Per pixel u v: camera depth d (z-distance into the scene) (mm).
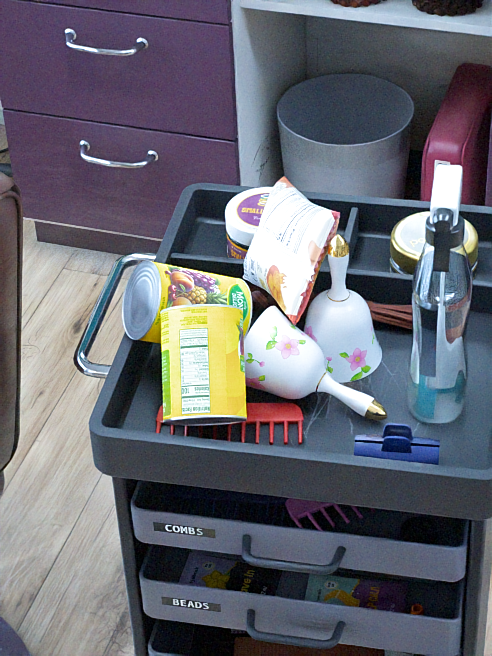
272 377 1467
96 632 2300
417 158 3123
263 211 1563
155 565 1614
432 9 2483
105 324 2844
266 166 2890
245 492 1427
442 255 1340
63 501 2506
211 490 1559
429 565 1457
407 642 1532
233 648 1694
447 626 1505
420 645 1531
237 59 2606
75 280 2948
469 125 2683
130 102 2696
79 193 2858
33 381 2732
